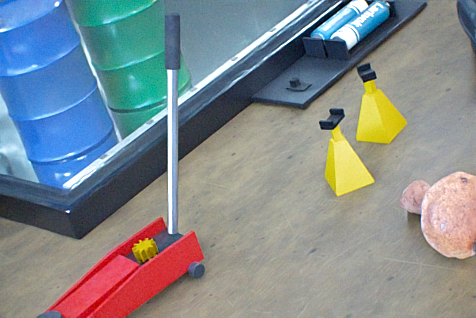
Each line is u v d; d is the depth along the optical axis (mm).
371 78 620
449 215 510
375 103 628
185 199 644
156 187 666
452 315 487
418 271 521
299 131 674
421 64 702
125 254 578
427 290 507
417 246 538
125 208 655
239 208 617
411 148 618
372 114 631
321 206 594
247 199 623
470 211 510
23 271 628
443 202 510
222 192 638
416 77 689
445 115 638
